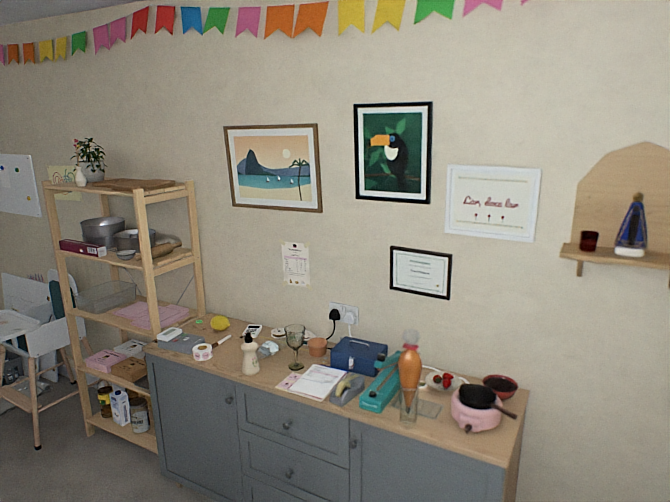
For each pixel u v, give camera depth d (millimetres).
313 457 1835
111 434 2844
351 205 2000
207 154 2312
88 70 2571
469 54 1634
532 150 1613
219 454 2119
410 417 1656
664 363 1580
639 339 1598
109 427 2715
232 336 2277
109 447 2732
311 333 2211
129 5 2317
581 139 1536
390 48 1759
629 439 1693
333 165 1994
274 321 2371
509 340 1815
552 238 1652
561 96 1533
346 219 2028
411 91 1761
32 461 2629
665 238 1483
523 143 1622
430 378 1874
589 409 1735
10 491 2420
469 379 1887
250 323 2416
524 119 1602
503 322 1809
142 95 2424
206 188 2370
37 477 2511
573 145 1551
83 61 2573
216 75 2170
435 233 1852
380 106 1799
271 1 1945
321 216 2085
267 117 2093
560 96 1534
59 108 2769
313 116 1983
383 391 1723
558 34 1495
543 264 1687
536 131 1593
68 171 2872
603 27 1436
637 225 1442
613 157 1496
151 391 2241
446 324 1925
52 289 3009
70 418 2999
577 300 1662
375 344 2013
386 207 1925
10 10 2440
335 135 1956
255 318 2428
